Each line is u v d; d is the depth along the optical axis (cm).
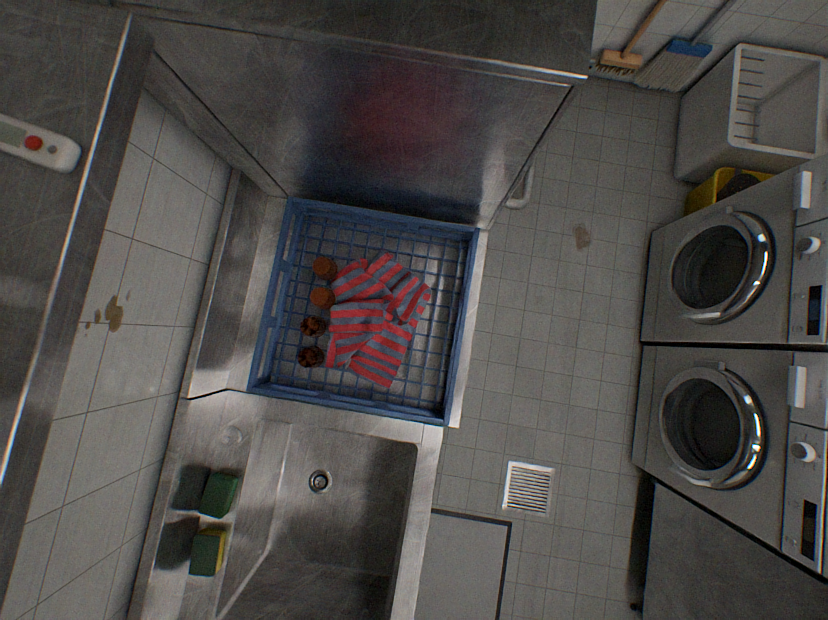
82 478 56.7
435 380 91.0
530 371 175.5
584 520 168.7
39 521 50.9
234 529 87.5
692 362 142.7
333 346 89.8
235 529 88.1
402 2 39.0
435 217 90.3
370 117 52.3
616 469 171.2
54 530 53.4
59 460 52.3
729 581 115.6
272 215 95.0
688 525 135.0
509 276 180.3
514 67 38.7
